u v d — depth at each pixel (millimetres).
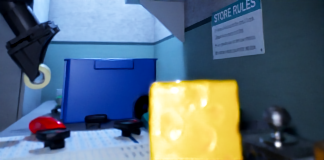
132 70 890
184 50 1258
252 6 751
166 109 326
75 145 554
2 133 686
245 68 772
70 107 809
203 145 326
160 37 1680
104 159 416
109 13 1773
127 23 1797
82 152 457
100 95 843
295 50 592
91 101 831
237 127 337
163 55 1591
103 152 454
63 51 1645
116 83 866
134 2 1284
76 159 419
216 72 940
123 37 1772
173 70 1395
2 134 674
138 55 1779
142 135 631
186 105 332
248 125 605
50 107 1225
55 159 421
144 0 1241
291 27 608
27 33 656
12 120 1073
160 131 320
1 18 1129
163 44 1606
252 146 402
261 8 714
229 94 341
